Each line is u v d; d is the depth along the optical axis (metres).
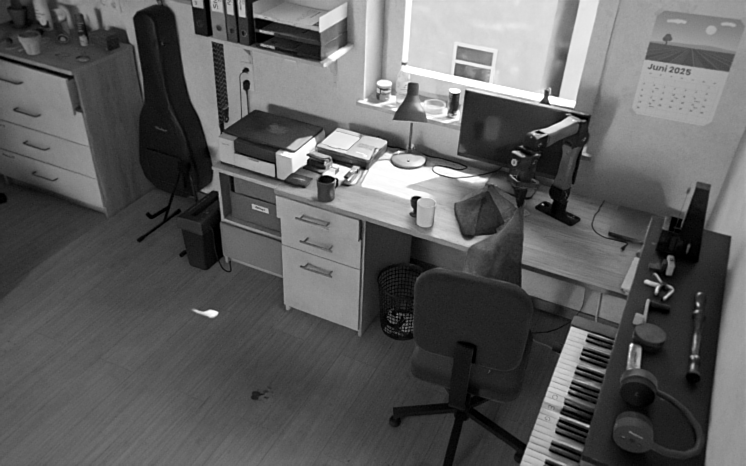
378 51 3.527
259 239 3.676
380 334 3.493
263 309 3.612
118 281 3.754
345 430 3.009
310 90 3.643
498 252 2.777
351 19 3.334
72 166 4.075
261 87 3.774
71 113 3.767
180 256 3.941
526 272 3.631
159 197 4.429
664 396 1.565
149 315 3.548
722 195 2.825
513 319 2.287
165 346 3.376
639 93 2.931
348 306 3.374
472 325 2.365
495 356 2.425
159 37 3.715
